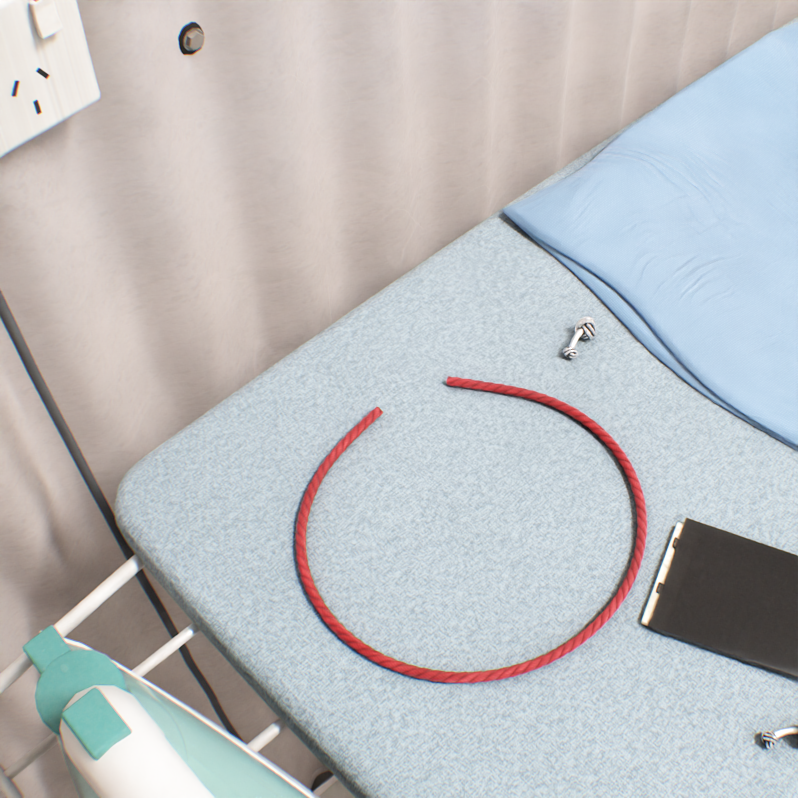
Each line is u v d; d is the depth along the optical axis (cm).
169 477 51.0
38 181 45.3
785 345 57.2
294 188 58.6
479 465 52.1
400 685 44.8
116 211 51.1
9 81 39.1
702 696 44.8
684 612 46.9
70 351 52.5
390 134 62.1
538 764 42.7
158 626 77.7
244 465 51.6
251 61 50.8
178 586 47.6
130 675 41.6
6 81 39.0
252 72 51.4
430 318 58.0
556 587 48.1
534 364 56.2
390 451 52.5
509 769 42.6
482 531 49.8
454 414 54.0
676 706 44.5
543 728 43.8
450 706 44.3
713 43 87.2
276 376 55.2
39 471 57.5
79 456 52.3
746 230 62.8
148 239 53.1
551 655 45.4
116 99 45.9
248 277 62.6
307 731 43.5
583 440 53.3
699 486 51.7
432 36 61.7
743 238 62.4
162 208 51.8
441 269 60.4
